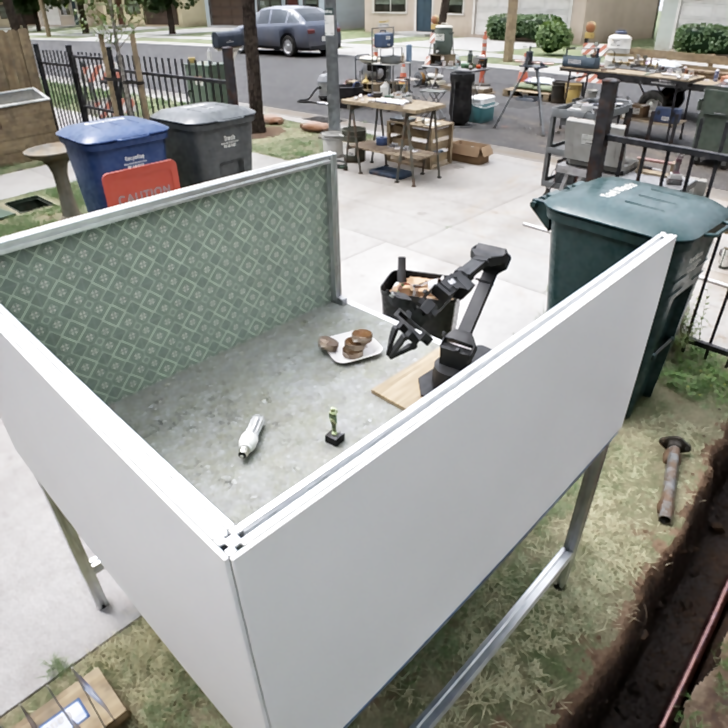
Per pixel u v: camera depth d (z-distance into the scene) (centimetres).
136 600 109.8
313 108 1009.1
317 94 1146.7
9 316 100.0
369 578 80.5
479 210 534.2
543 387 102.1
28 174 671.0
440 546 95.2
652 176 453.6
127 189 179.1
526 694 169.9
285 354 194.4
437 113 958.6
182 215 165.7
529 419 103.0
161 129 386.4
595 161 311.0
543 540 218.8
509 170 650.9
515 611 169.9
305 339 202.4
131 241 157.3
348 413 167.5
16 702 165.7
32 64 739.8
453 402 78.6
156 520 69.9
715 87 634.5
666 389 299.4
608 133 304.2
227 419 165.6
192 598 74.0
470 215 522.6
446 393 81.0
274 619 66.5
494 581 202.4
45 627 186.9
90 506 101.6
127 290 162.0
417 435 74.7
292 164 183.7
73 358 157.7
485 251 164.4
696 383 296.3
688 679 197.6
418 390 174.3
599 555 212.3
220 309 188.7
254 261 191.4
